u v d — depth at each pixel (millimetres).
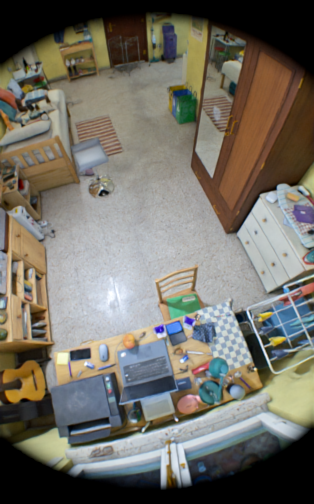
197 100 3322
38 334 2033
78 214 2813
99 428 1085
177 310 1744
